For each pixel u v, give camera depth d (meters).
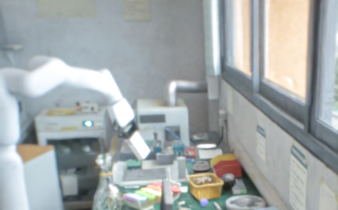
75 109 4.278
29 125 4.159
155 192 2.391
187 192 2.561
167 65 4.432
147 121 3.434
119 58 4.354
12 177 1.986
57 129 3.989
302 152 1.813
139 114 3.413
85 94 2.258
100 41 4.291
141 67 4.403
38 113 4.390
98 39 4.285
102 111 4.195
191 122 4.617
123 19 4.268
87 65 4.332
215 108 4.098
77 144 4.338
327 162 1.569
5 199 2.006
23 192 2.038
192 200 2.451
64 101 4.391
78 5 4.186
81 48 4.286
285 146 2.037
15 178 1.995
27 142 4.449
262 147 2.452
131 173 2.761
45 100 4.366
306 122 1.751
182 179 2.713
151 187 2.456
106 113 4.275
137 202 2.293
